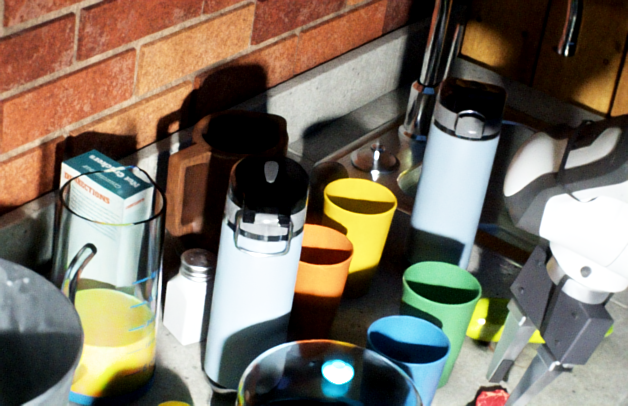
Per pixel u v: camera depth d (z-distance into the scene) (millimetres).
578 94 2320
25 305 1352
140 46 1694
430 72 2034
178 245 1688
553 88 2343
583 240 1258
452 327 1523
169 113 1788
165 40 1720
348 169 1975
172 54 1743
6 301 1360
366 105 2159
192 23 1763
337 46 2072
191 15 1743
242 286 1433
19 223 1582
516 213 1267
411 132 2074
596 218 1243
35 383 1364
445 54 2320
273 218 1378
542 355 1433
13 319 1363
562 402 1590
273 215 1381
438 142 1673
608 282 1375
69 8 1558
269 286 1432
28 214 1594
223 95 1875
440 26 1999
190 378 1533
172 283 1572
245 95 1920
